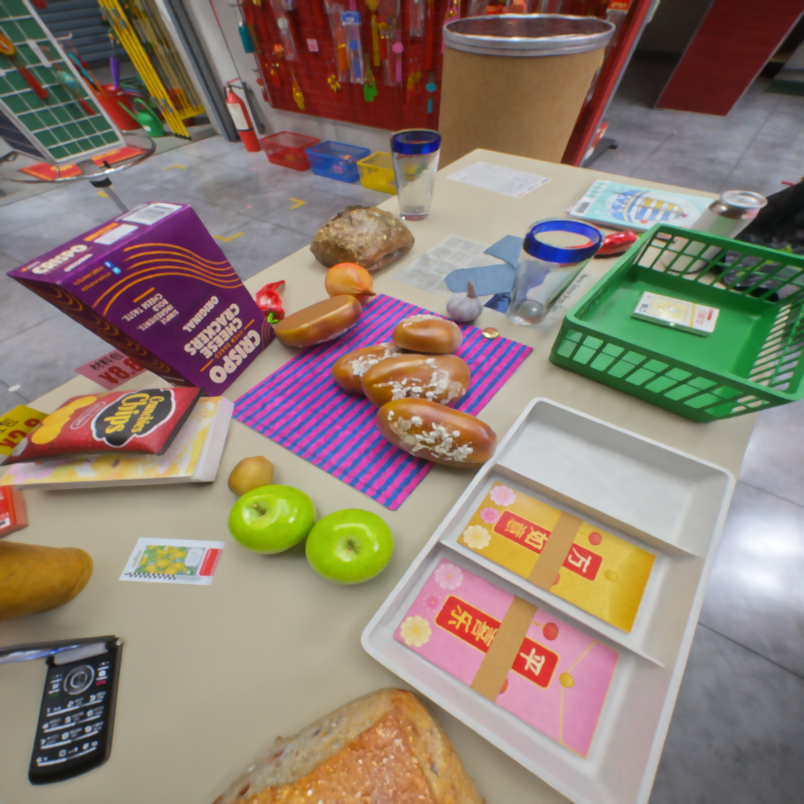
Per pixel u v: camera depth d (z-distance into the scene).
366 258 0.535
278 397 0.429
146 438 0.312
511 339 0.485
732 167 2.428
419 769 0.197
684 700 0.802
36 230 2.099
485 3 1.501
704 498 0.332
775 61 3.535
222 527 0.342
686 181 2.317
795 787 0.720
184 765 0.246
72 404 0.353
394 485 0.360
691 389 0.426
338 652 0.282
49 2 3.923
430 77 1.836
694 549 0.300
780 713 0.786
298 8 1.881
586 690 0.259
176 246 0.310
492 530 0.328
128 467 0.337
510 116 1.159
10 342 1.536
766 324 0.466
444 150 1.377
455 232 0.651
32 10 0.986
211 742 0.253
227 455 0.388
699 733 0.769
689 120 2.978
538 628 0.282
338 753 0.202
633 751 0.228
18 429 0.383
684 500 0.347
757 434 1.201
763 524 1.026
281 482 0.368
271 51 2.152
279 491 0.300
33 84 1.051
